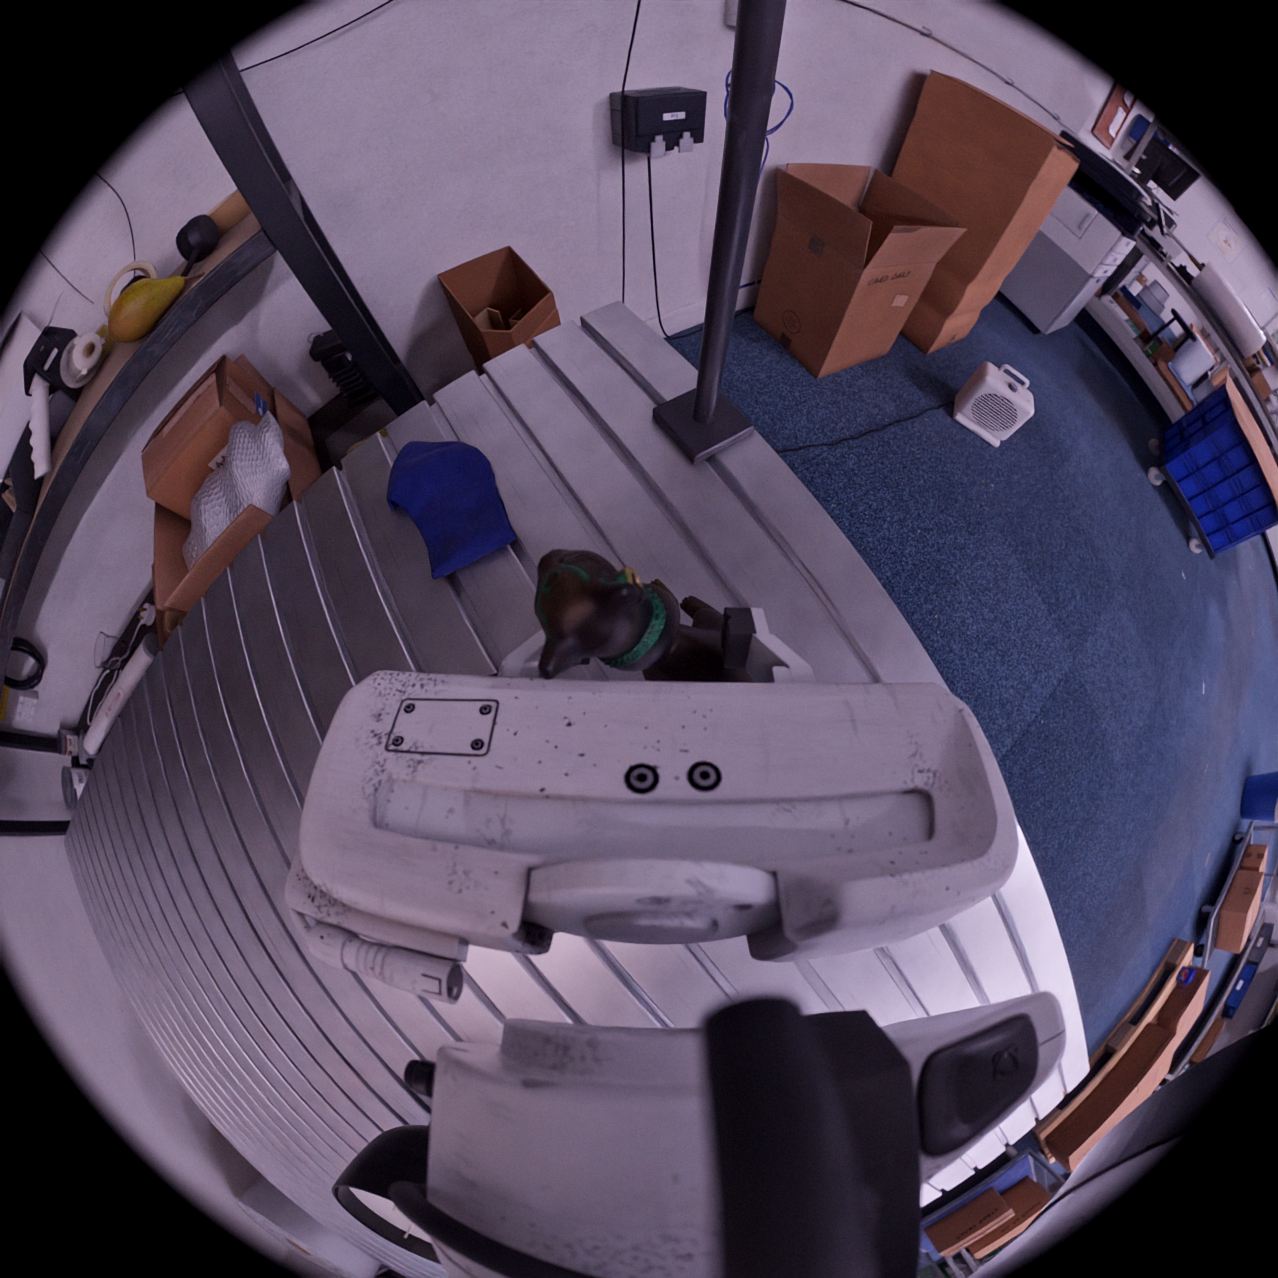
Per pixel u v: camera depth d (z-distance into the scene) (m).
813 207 0.702
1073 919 0.860
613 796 0.101
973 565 1.085
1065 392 1.261
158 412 0.417
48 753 0.473
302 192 0.306
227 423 0.426
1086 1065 0.194
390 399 0.549
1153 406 1.330
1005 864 0.074
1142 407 1.311
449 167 0.437
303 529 0.334
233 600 0.318
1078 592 1.073
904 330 1.242
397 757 0.105
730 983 0.262
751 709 0.120
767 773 0.105
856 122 0.570
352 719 0.113
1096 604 1.066
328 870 0.080
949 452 1.158
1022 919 0.260
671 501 0.328
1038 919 0.258
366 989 0.257
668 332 1.214
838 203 0.630
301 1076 0.218
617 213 0.730
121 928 0.225
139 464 0.449
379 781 0.100
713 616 0.225
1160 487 1.193
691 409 0.332
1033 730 0.992
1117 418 1.261
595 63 0.317
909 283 0.868
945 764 0.104
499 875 0.085
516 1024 0.061
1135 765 0.953
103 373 0.185
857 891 0.072
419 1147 0.151
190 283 0.192
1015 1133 0.180
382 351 0.466
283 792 0.285
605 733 0.114
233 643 0.309
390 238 0.512
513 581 0.317
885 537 1.097
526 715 0.117
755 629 0.158
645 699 0.122
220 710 0.297
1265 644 1.029
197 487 0.458
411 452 0.324
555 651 0.119
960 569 1.082
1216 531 0.897
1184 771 0.929
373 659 0.306
